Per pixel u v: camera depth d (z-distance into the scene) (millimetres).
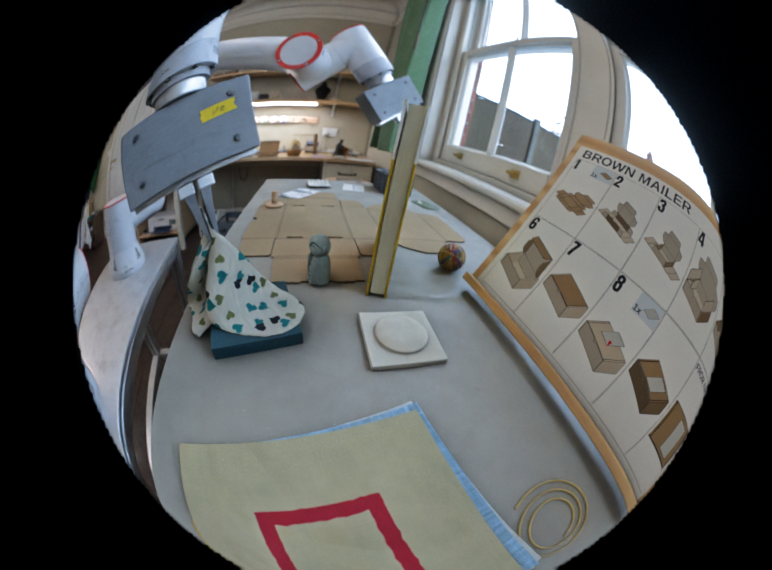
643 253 192
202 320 208
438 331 302
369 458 156
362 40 319
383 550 93
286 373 209
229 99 133
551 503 125
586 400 197
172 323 1021
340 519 110
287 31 1252
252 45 218
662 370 136
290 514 103
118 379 189
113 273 341
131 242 384
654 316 164
